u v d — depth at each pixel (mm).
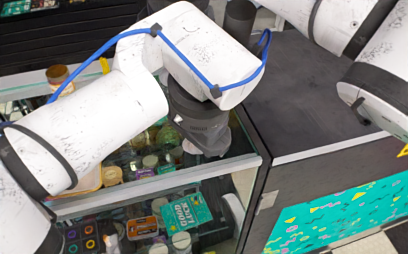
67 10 1958
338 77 739
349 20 228
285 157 581
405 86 182
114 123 264
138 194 534
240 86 308
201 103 367
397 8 206
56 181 245
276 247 1037
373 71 197
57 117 246
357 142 622
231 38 318
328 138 609
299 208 824
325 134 616
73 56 2204
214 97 294
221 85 298
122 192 523
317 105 673
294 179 683
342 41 240
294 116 650
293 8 254
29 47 2060
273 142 601
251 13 327
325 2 233
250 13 327
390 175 857
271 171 624
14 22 1906
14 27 1929
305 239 1071
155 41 324
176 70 344
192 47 310
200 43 308
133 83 273
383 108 189
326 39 250
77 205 506
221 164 565
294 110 662
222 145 479
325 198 826
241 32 337
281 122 638
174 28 319
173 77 382
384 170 811
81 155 250
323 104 675
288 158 587
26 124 242
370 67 200
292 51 810
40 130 239
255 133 616
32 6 1735
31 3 1764
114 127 264
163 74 684
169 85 382
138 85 274
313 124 635
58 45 2119
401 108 183
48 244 223
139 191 528
